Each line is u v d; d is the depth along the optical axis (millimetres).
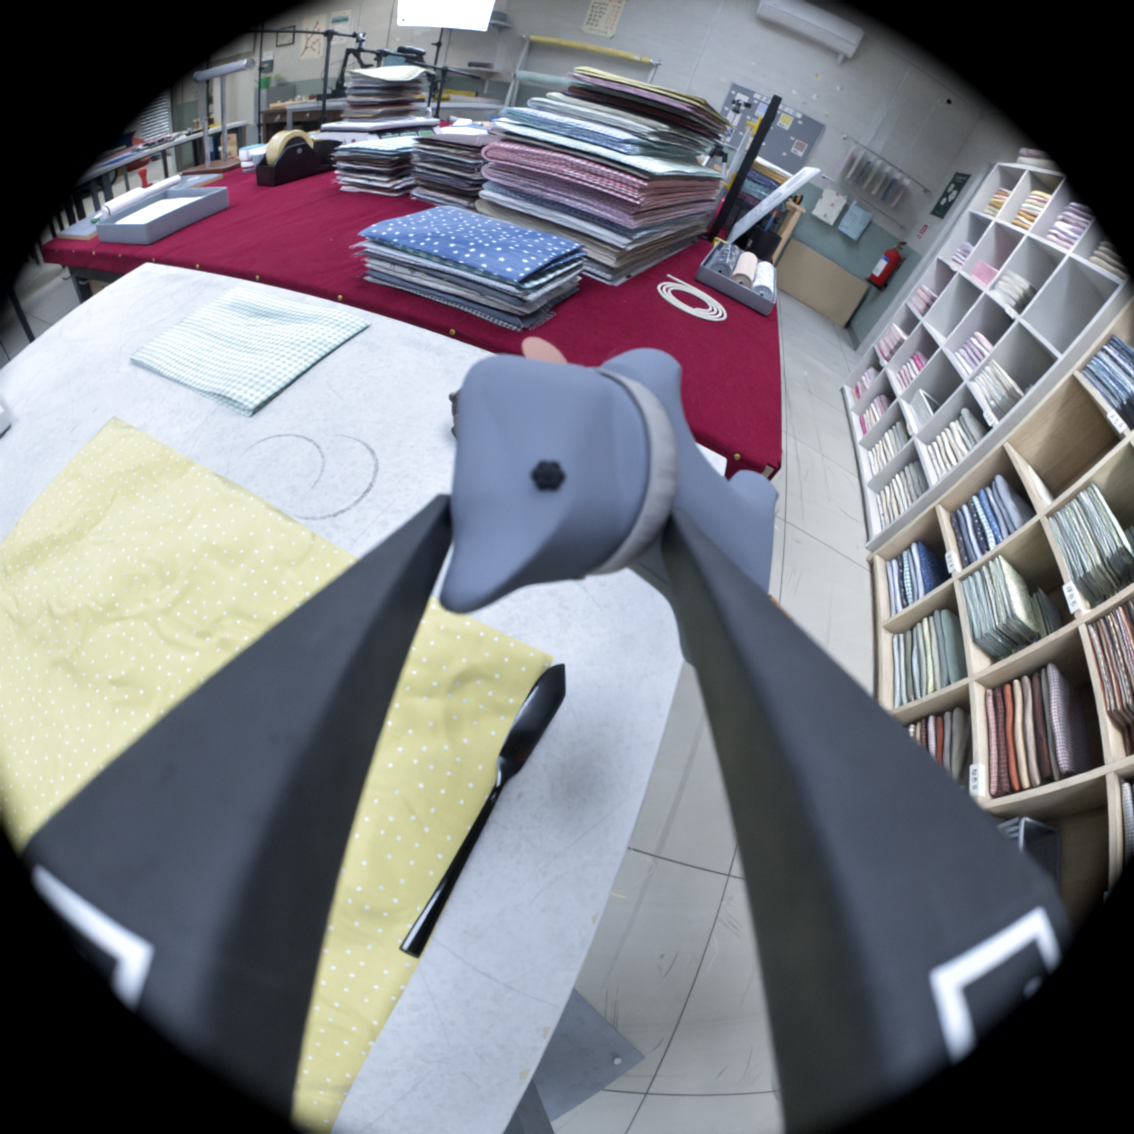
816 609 1358
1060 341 847
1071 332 795
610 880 192
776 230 2985
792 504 1604
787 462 1747
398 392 327
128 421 245
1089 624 547
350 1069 103
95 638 167
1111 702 424
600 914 181
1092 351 585
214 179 596
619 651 261
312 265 410
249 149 619
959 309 1427
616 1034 605
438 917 159
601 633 264
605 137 402
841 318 3263
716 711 64
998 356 1047
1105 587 569
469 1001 143
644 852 862
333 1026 116
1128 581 522
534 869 187
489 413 88
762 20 1477
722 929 787
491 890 177
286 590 225
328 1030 113
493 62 2313
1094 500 585
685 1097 522
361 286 399
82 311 295
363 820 178
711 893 833
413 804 189
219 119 1686
